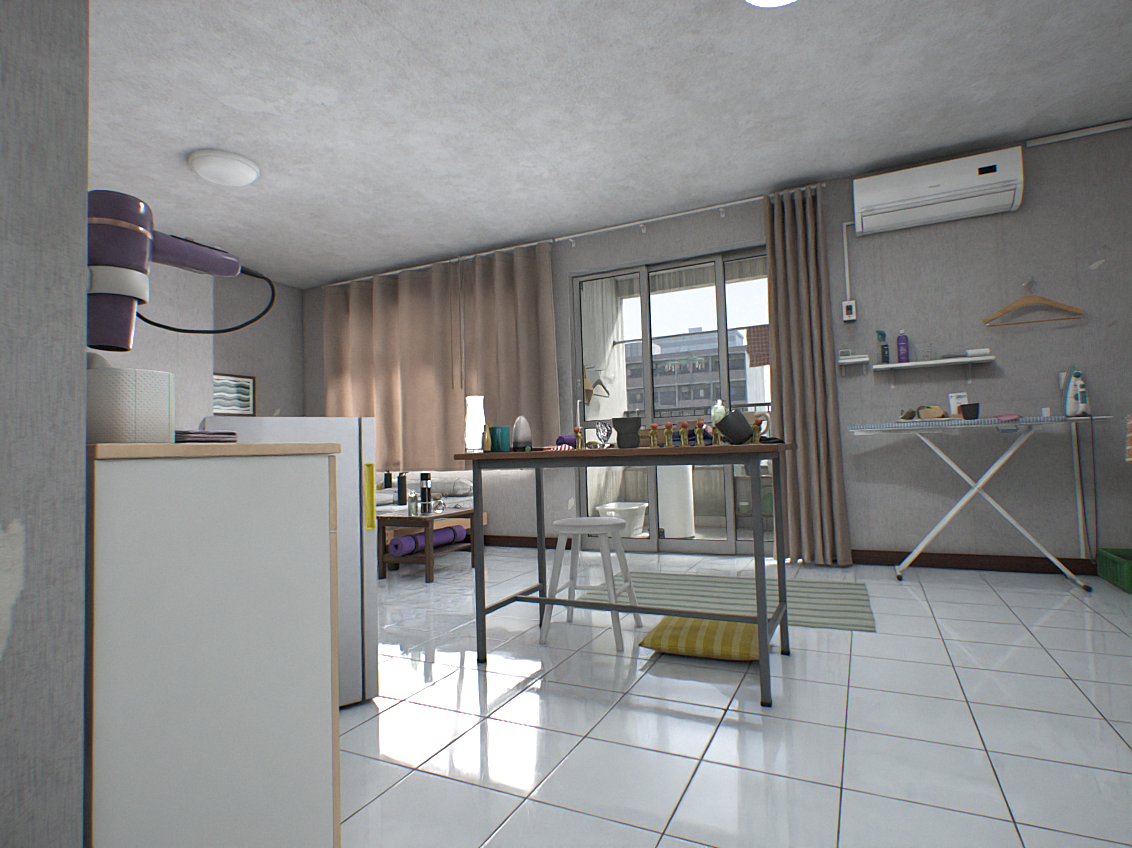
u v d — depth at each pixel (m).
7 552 0.602
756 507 1.730
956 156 3.489
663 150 3.332
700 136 3.194
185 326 4.484
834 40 2.464
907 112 3.023
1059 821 1.157
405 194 3.789
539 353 4.580
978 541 3.386
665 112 2.954
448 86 2.690
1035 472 3.282
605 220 4.325
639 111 2.938
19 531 0.612
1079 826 1.141
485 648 2.142
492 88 2.715
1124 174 3.154
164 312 4.353
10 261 0.616
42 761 0.619
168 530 0.761
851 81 2.748
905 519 3.547
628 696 1.804
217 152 3.173
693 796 1.278
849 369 3.703
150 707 0.732
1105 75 2.763
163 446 0.757
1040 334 3.290
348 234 4.439
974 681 1.834
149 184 3.544
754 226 3.981
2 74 0.618
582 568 3.773
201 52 2.415
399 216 4.135
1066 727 1.528
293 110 2.838
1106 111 3.073
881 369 3.575
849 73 2.688
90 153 3.170
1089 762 1.362
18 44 0.631
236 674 0.832
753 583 3.199
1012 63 2.653
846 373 3.710
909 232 3.583
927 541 3.238
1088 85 2.838
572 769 1.401
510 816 1.228
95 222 0.806
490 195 3.844
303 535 0.942
